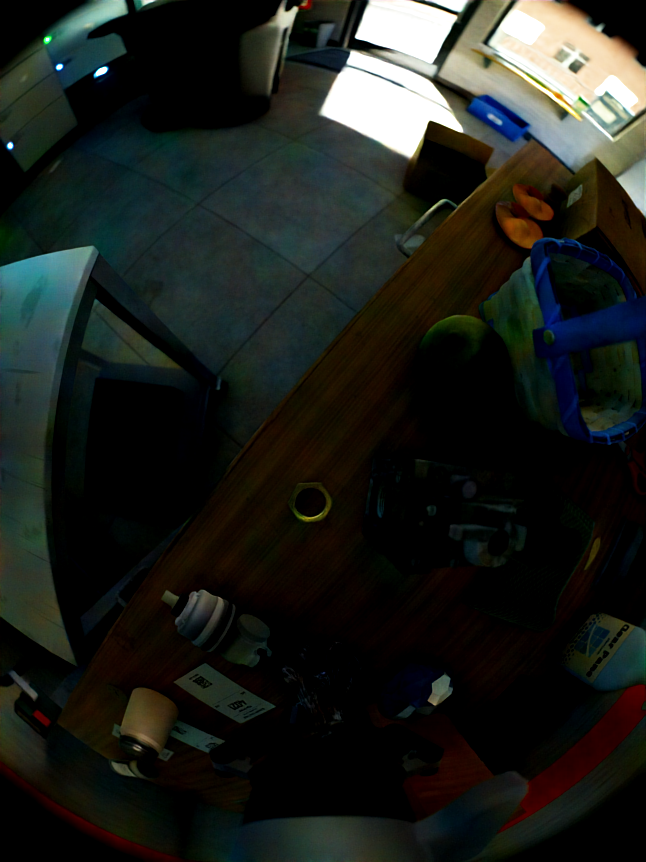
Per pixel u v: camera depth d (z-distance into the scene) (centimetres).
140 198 107.5
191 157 111.4
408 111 130.1
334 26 99.2
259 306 112.3
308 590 25.5
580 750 10.4
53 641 19.5
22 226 95.8
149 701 19.9
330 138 120.9
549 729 19.5
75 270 22.4
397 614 26.4
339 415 26.6
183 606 20.7
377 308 27.5
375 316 27.4
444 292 28.5
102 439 73.2
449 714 26.6
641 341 20.6
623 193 23.7
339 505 26.2
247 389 110.5
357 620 25.9
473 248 29.4
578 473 29.9
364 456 26.7
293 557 25.5
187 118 109.7
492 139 138.3
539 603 27.0
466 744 18.5
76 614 23.7
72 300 22.4
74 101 59.8
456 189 112.3
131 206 106.8
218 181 112.6
